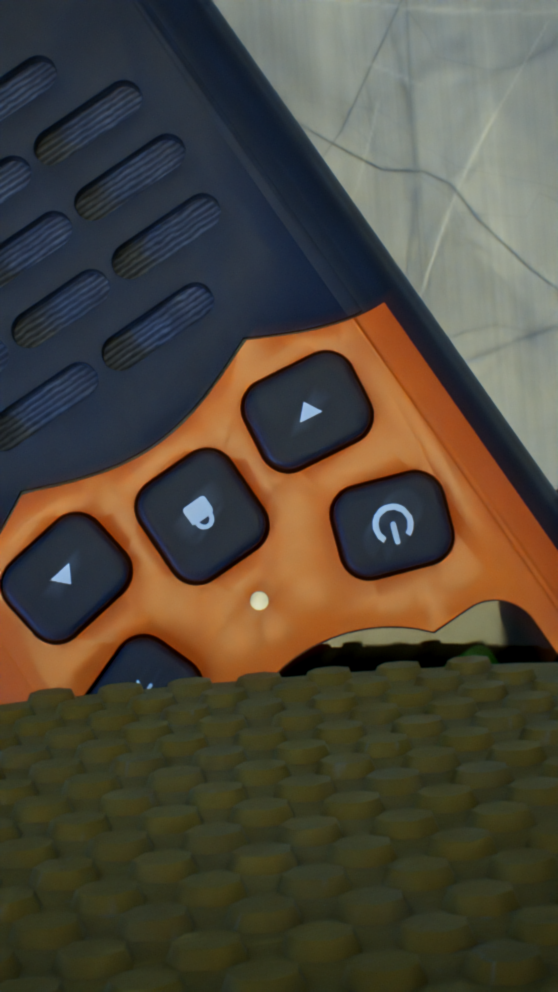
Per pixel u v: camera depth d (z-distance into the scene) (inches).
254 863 3.82
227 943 3.35
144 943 3.48
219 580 8.75
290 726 4.97
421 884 3.64
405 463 8.78
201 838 3.99
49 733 5.02
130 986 3.18
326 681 5.46
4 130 8.97
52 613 8.69
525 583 8.72
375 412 8.80
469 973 3.18
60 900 3.76
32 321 9.01
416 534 8.69
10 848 4.02
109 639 8.74
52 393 8.98
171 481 8.73
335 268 8.93
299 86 10.54
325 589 8.74
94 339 8.88
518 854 3.70
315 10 10.56
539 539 8.76
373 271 8.99
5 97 9.11
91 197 9.06
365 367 8.82
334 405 8.75
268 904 3.53
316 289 8.88
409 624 8.72
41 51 9.00
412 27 10.56
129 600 8.75
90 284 9.02
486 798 4.22
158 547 8.92
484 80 10.56
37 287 8.90
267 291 8.88
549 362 10.50
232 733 4.97
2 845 4.05
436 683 5.29
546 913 3.36
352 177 10.53
